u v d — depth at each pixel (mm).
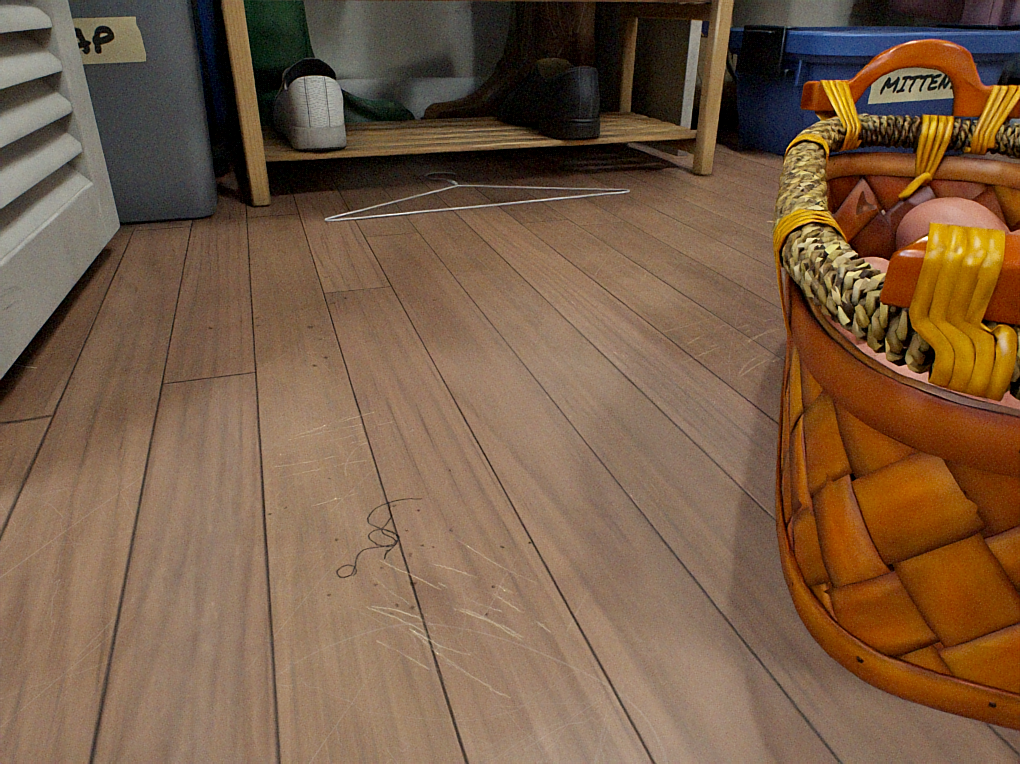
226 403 451
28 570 318
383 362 503
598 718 254
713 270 678
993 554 220
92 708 256
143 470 386
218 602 302
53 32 598
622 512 356
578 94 948
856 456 239
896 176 541
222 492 369
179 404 449
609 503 362
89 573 317
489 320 570
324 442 411
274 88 1150
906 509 229
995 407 201
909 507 228
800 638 286
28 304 482
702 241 760
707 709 257
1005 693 243
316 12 1342
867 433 231
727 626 291
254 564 322
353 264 689
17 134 502
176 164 792
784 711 256
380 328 555
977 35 1066
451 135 1017
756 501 364
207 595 305
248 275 660
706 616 296
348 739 246
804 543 287
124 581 312
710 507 360
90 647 280
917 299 187
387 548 332
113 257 705
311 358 508
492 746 244
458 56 1449
